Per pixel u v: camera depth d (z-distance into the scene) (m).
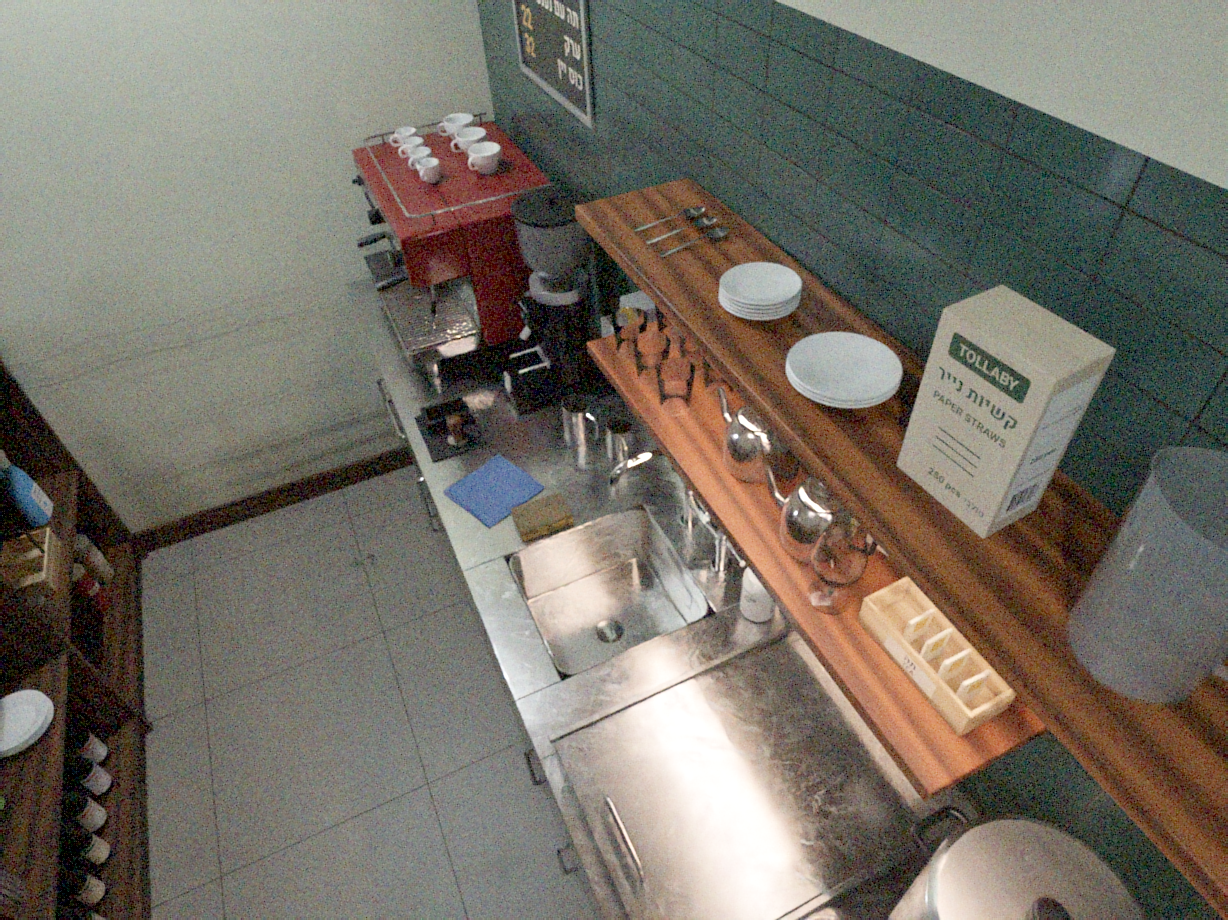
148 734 2.457
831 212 1.103
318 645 2.674
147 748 2.423
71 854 2.094
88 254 2.267
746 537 1.205
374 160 2.170
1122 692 0.679
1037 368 0.669
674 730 1.447
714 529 1.705
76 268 2.276
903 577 1.141
